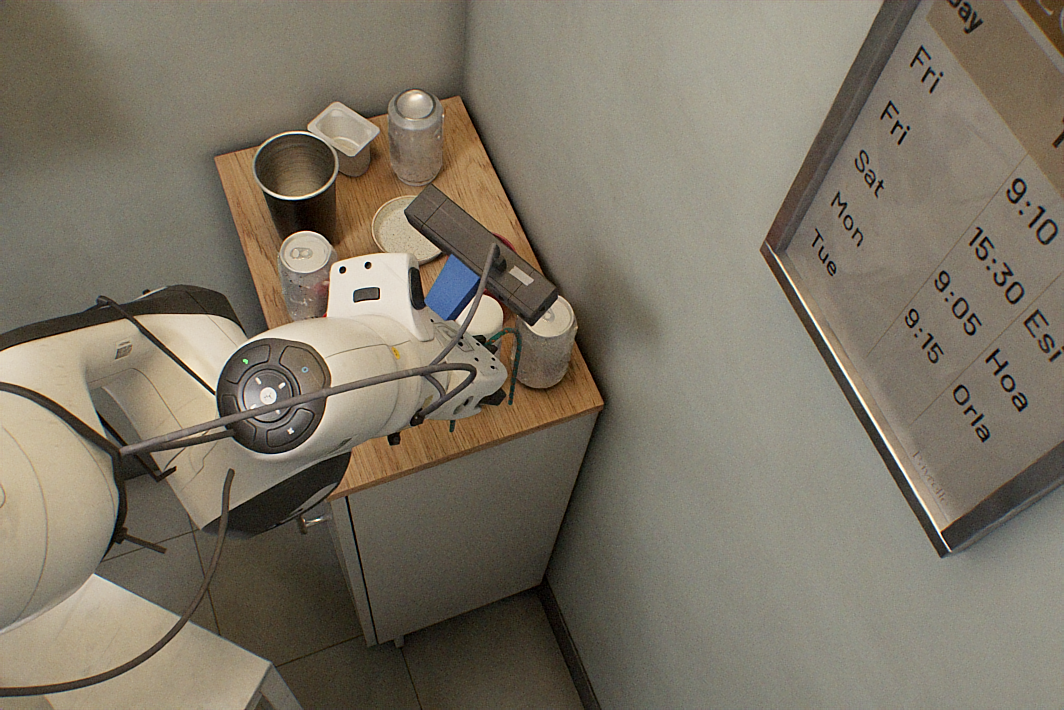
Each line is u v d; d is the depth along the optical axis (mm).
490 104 1295
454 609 1797
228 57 1198
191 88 1218
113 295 1499
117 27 1106
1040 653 585
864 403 654
